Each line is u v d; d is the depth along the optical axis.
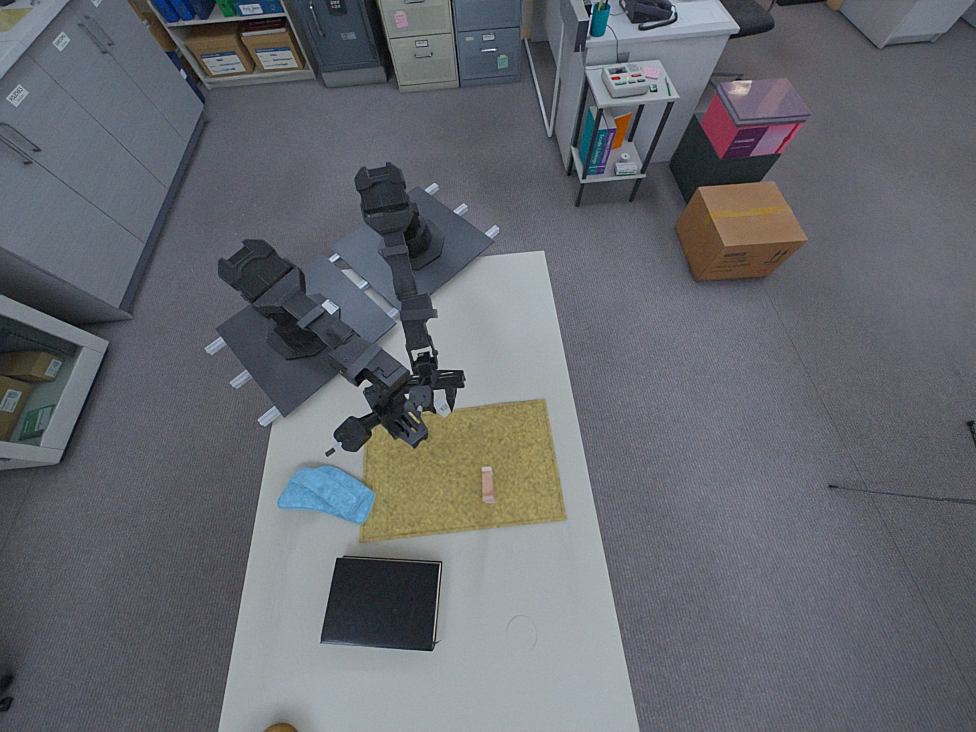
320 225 2.227
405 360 0.996
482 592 0.756
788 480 1.500
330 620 0.712
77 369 1.700
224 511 1.532
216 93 2.896
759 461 1.537
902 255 1.966
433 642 0.705
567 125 2.209
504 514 0.815
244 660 0.722
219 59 2.762
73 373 1.682
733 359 1.742
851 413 1.609
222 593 1.403
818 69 2.727
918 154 2.296
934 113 2.460
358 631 0.702
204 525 1.511
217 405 1.741
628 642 1.290
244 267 0.615
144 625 1.368
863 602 1.314
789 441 1.567
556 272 2.005
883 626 1.282
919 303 1.835
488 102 2.706
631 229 2.118
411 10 2.355
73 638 1.358
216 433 1.681
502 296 1.075
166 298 2.030
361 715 0.679
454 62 2.648
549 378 0.957
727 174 1.947
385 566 0.748
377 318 1.027
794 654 1.258
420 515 0.820
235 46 2.705
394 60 2.606
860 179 2.221
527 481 0.843
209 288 2.049
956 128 2.387
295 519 0.831
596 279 1.974
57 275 1.627
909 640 1.263
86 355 1.744
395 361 0.585
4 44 1.536
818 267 1.953
